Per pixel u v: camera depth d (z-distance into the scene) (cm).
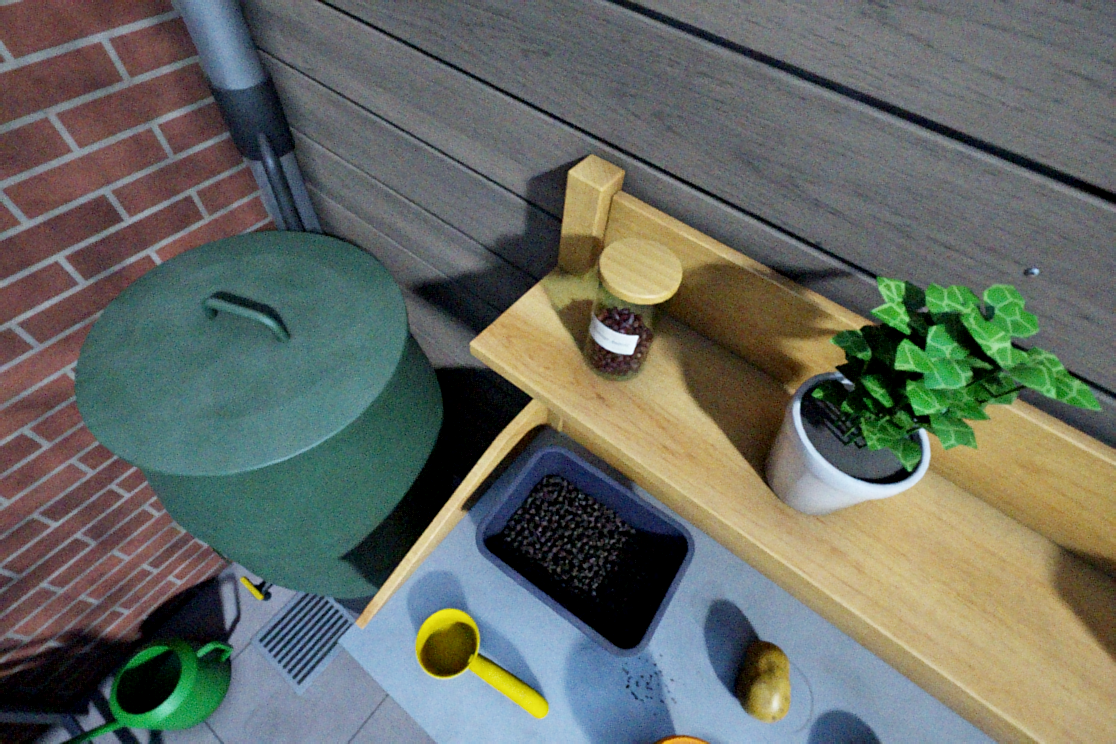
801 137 42.3
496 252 78.9
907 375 34.2
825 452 41.7
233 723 139.8
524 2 49.8
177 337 74.5
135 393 69.3
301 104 86.3
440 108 66.3
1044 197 35.3
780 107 41.8
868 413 36.6
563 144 57.8
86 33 70.6
